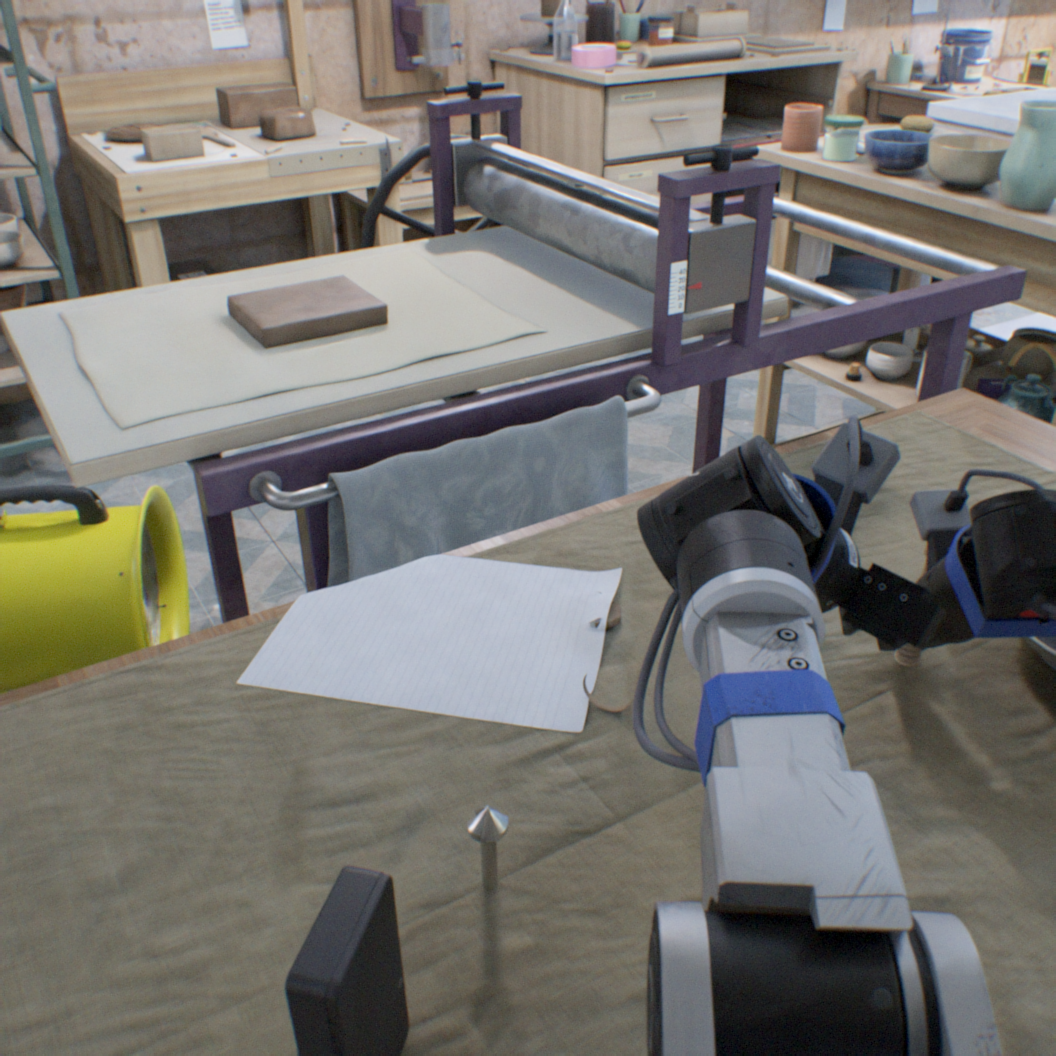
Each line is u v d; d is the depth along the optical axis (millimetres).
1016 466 1141
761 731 366
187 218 3227
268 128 2781
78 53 2883
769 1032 287
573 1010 587
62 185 3006
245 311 1263
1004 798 722
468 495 1111
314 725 792
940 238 1900
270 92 2948
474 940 627
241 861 680
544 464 1143
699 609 429
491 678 838
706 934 303
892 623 588
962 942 300
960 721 790
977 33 4381
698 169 1174
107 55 2920
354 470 1105
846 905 303
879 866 314
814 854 318
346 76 3289
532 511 1158
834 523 516
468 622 902
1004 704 806
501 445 1115
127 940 628
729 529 456
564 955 618
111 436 1033
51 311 1351
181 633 2039
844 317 1397
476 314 1320
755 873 312
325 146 2727
